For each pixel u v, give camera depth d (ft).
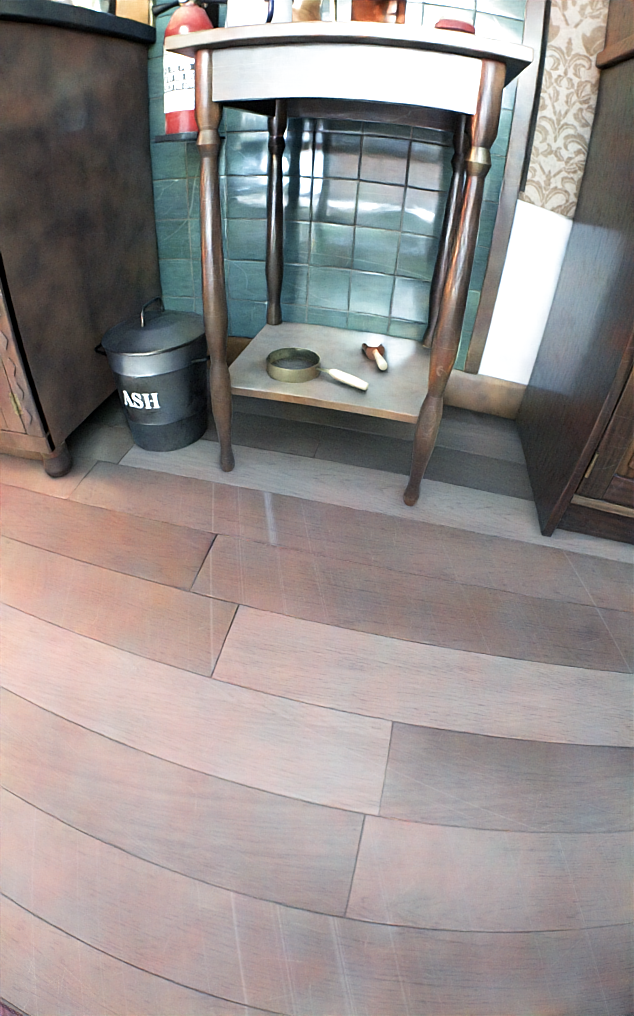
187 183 2.833
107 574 2.253
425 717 1.803
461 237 1.657
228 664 1.947
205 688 1.854
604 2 1.267
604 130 1.752
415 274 3.019
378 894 1.278
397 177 2.560
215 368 2.380
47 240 2.039
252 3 1.180
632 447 2.093
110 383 3.104
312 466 2.980
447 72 1.185
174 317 2.641
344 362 2.805
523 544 2.564
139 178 2.651
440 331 1.972
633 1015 0.757
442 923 1.187
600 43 1.498
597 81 1.698
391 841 1.426
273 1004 0.965
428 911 1.224
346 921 1.205
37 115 1.546
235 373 2.634
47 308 2.233
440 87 1.236
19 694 1.711
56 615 2.040
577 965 0.986
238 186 2.801
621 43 1.227
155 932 1.115
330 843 1.419
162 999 0.931
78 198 2.148
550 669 1.964
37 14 1.094
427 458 2.480
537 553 2.515
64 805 1.403
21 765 1.483
